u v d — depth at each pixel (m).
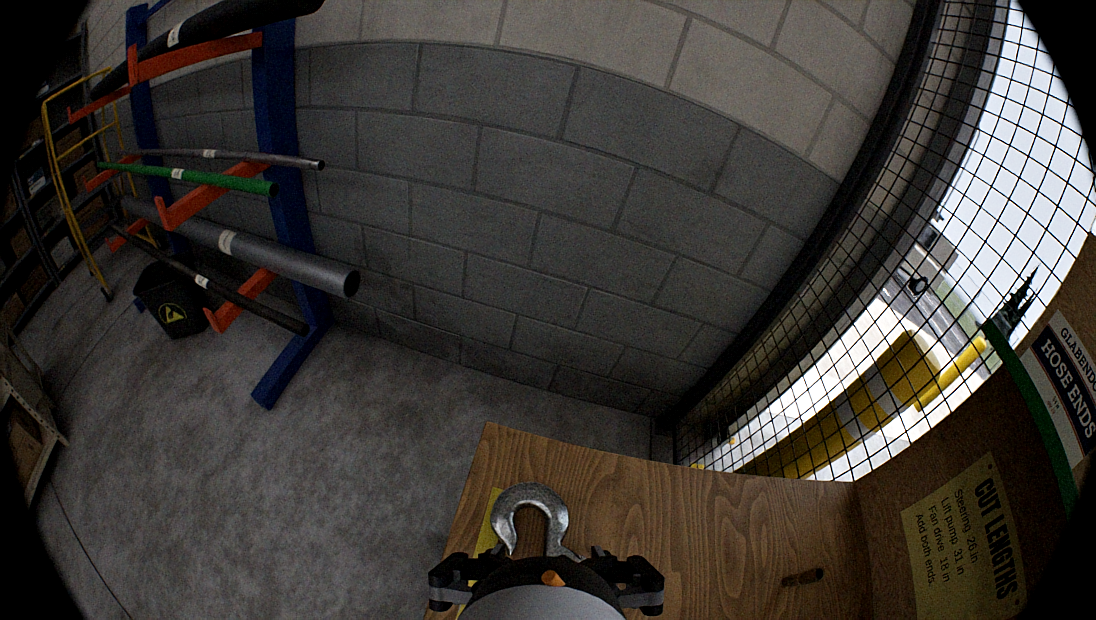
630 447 1.330
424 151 0.816
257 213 1.045
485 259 1.034
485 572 0.185
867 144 0.519
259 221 1.074
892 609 0.178
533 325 1.192
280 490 0.822
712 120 0.641
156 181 0.873
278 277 1.296
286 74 0.619
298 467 0.909
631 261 0.949
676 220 0.836
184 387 0.881
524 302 1.126
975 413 0.196
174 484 0.605
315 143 0.818
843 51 0.413
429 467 1.082
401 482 1.011
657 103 0.645
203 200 0.534
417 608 0.710
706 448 1.392
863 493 0.370
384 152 0.827
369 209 0.970
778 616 0.237
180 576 0.388
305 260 0.849
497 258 1.026
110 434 0.507
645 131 0.697
